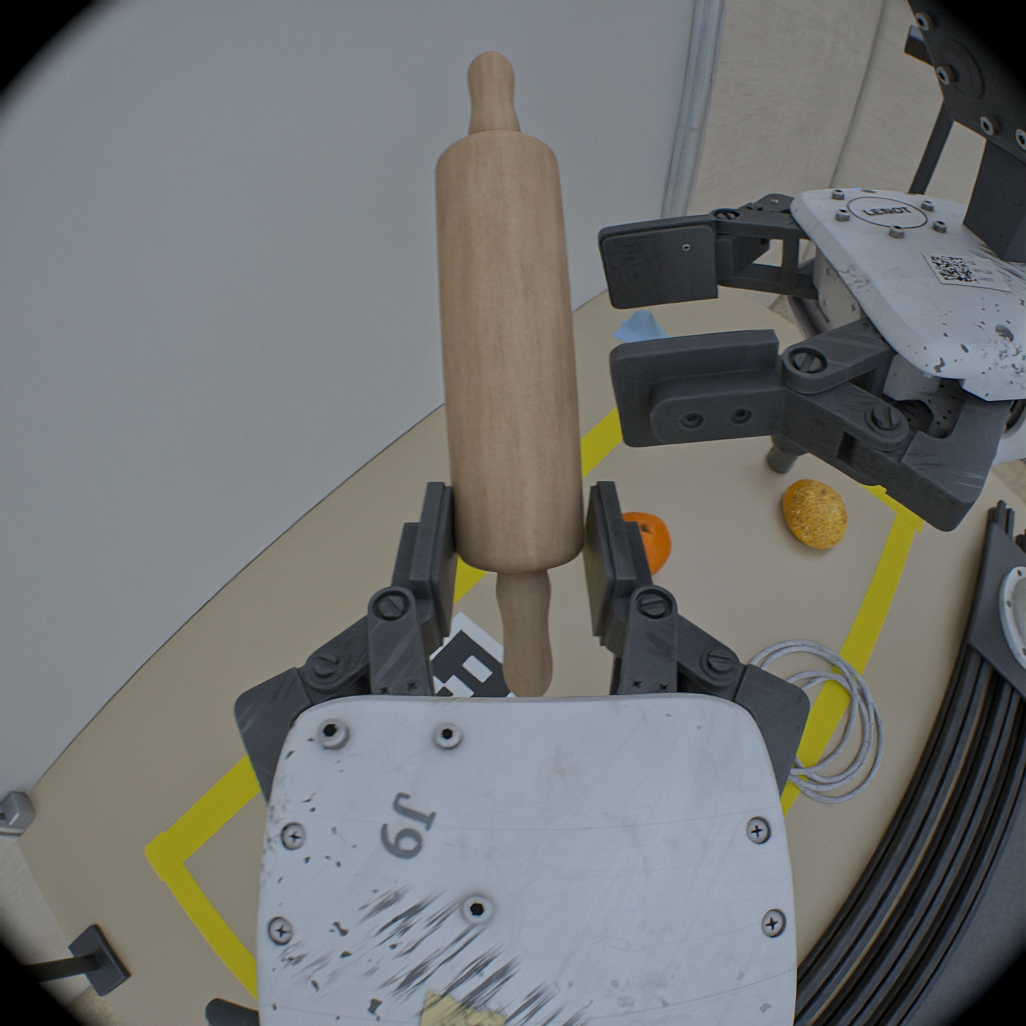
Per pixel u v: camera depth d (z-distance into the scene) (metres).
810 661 0.370
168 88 0.141
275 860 0.065
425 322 0.419
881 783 0.308
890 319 0.087
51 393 0.193
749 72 0.606
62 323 0.178
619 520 0.133
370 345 0.386
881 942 0.224
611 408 0.512
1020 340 0.069
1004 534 0.385
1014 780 0.258
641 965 0.052
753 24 0.503
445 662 0.379
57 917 0.221
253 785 0.323
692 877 0.062
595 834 0.069
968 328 0.075
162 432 0.277
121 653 0.339
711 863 0.064
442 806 0.073
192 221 0.208
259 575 0.418
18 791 0.271
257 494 0.385
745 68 0.588
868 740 0.325
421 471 0.473
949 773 0.277
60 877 0.246
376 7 0.181
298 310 0.310
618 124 0.411
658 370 0.107
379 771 0.078
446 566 0.135
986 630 0.333
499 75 0.125
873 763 0.318
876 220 0.102
